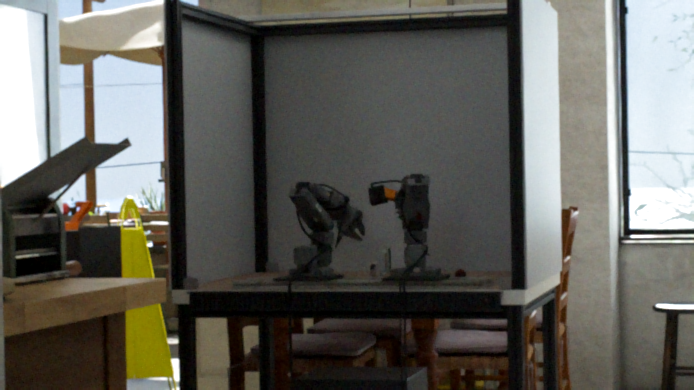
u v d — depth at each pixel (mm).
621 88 7000
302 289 3475
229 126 3977
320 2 6864
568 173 6656
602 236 6617
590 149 6628
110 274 4550
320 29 4112
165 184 10327
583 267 6641
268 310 3457
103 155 2401
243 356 4611
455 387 5296
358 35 4115
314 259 3470
